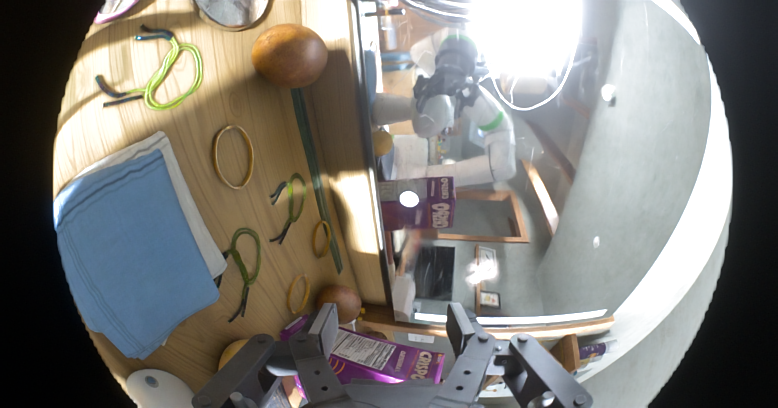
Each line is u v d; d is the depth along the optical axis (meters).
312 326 0.109
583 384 0.963
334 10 0.272
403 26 0.232
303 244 0.349
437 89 0.263
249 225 0.238
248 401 0.056
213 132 0.183
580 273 0.361
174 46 0.119
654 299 0.453
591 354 0.506
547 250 0.348
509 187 0.307
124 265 0.081
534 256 0.360
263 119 0.251
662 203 0.247
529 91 0.238
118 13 0.050
